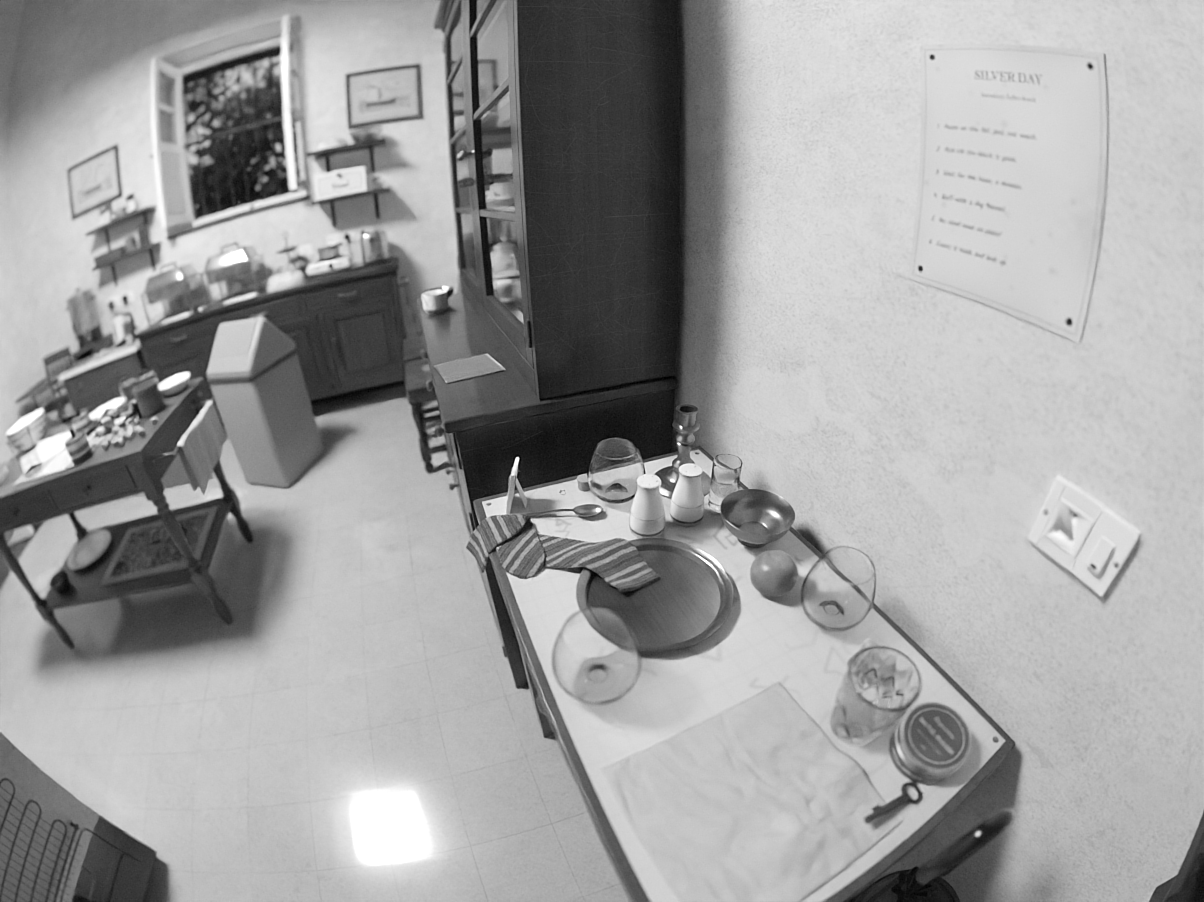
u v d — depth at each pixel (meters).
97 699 0.968
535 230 0.748
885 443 0.546
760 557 0.602
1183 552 0.200
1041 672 0.349
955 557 0.465
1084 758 0.274
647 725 0.453
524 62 0.602
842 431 0.614
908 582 0.539
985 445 0.410
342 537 1.861
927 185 0.391
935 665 0.470
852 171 0.478
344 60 2.210
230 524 1.909
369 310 2.664
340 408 2.986
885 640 0.515
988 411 0.399
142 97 1.658
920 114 0.362
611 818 0.365
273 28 1.951
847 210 0.506
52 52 0.965
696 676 0.503
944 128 0.343
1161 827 0.141
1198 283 0.157
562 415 0.932
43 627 1.140
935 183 0.381
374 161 2.646
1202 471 0.181
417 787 0.997
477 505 0.791
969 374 0.413
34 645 1.040
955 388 0.434
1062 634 0.327
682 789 0.386
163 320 2.197
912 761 0.347
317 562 1.723
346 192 2.497
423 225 2.988
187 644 1.286
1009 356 0.363
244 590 1.557
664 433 1.047
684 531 0.723
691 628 0.560
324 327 2.595
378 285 2.617
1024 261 0.318
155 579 1.243
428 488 2.170
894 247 0.461
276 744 1.037
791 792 0.369
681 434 0.776
